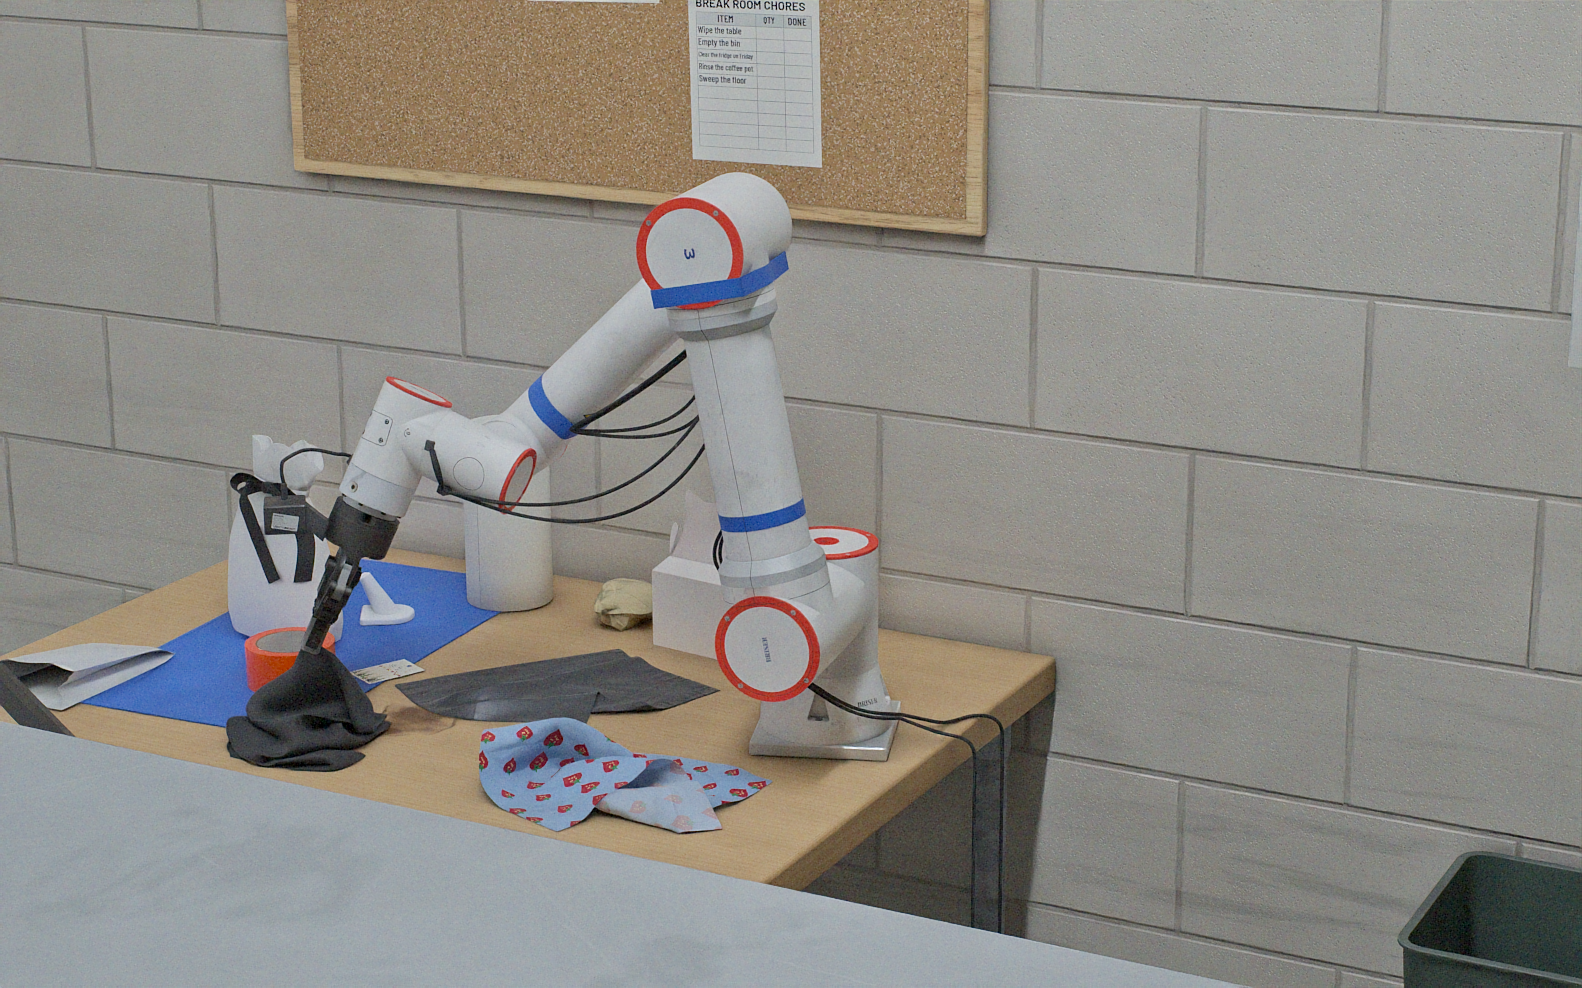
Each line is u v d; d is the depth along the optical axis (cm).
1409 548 328.9
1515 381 318.5
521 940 29.4
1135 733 351.0
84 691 340.5
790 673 305.4
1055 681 354.4
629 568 379.8
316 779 315.9
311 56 380.9
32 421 422.8
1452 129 314.9
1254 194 327.3
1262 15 321.7
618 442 375.8
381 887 30.6
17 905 30.2
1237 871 349.1
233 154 393.6
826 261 355.0
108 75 400.4
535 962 28.9
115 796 33.1
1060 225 339.3
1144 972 28.6
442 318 384.0
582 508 381.0
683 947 29.2
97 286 410.7
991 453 350.8
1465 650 328.8
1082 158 335.9
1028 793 360.0
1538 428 318.6
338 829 32.1
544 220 372.7
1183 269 333.4
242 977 28.6
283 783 33.4
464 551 391.8
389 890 30.5
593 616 368.3
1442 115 315.1
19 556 430.7
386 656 353.4
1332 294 325.8
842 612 311.4
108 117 402.2
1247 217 328.3
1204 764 347.7
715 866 293.0
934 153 342.2
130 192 403.6
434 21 370.5
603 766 311.1
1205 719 346.2
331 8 377.5
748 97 351.9
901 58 341.2
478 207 377.0
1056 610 351.9
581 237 370.7
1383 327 324.0
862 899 375.4
